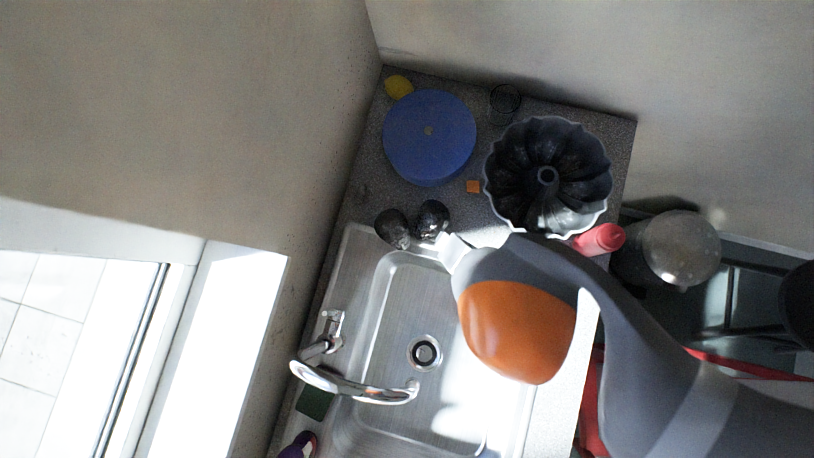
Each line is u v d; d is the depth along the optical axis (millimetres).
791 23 651
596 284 483
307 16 654
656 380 424
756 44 711
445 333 1152
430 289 1173
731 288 1663
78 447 699
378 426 1125
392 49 1044
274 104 622
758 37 695
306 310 1025
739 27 686
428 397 1129
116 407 699
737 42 718
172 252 694
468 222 1025
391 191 1048
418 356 1144
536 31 831
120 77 356
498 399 1089
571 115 1051
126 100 368
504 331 476
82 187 347
